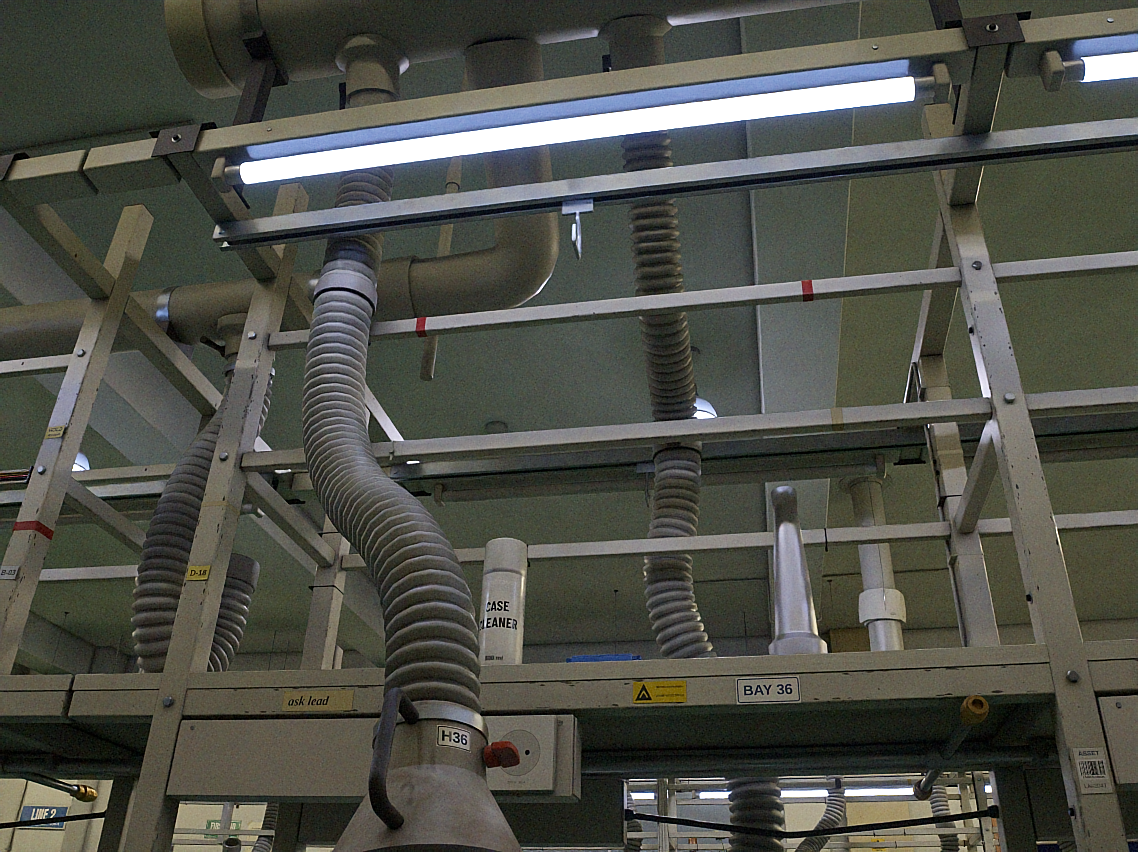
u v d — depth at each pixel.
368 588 6.700
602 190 1.314
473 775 0.757
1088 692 1.006
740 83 1.179
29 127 3.250
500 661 1.203
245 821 7.563
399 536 0.936
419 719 0.772
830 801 4.471
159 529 1.493
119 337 1.797
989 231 3.581
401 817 0.687
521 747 1.082
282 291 1.550
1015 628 7.209
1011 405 1.189
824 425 1.238
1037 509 1.116
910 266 3.766
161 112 3.189
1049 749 1.162
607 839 1.372
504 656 1.207
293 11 1.532
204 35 1.558
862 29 2.852
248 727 1.163
